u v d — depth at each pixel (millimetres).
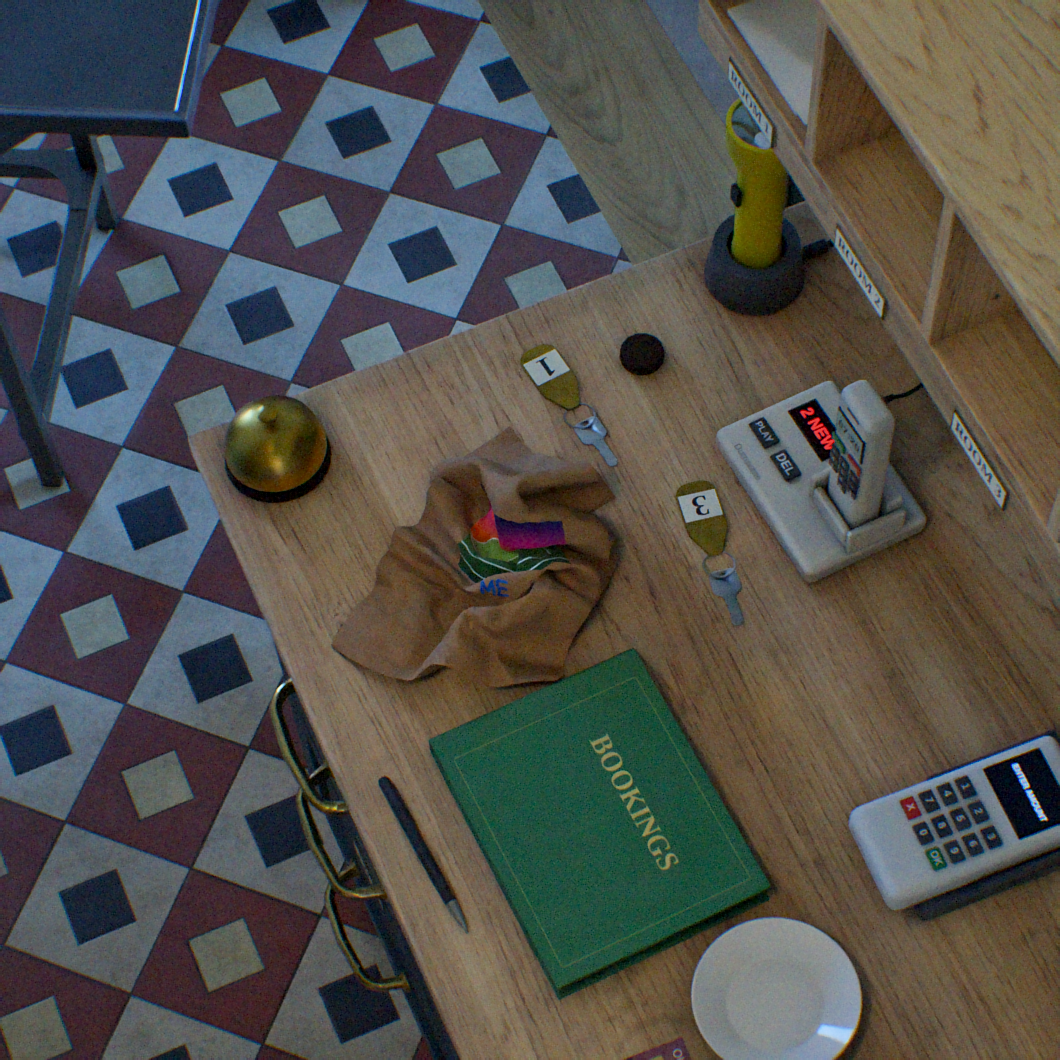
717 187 3025
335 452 1945
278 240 3000
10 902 2570
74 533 2796
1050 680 1829
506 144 3067
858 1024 1673
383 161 3058
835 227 1525
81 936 2549
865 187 1511
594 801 1762
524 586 1830
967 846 1709
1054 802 1726
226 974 2525
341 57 3146
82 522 2804
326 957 2532
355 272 2972
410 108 3100
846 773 1795
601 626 1861
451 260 2978
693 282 2020
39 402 2739
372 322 2934
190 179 3051
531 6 3182
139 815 2618
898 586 1872
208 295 2960
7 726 2675
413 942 1737
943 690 1827
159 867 2587
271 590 1883
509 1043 1698
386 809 1789
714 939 1733
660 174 3037
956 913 1738
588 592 1856
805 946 1711
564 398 1962
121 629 2732
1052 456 1410
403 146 3069
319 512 1917
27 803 2628
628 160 3049
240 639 2722
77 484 2830
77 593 2757
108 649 2720
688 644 1851
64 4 2302
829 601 1867
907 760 1799
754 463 1905
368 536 1905
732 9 1582
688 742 1810
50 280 2978
